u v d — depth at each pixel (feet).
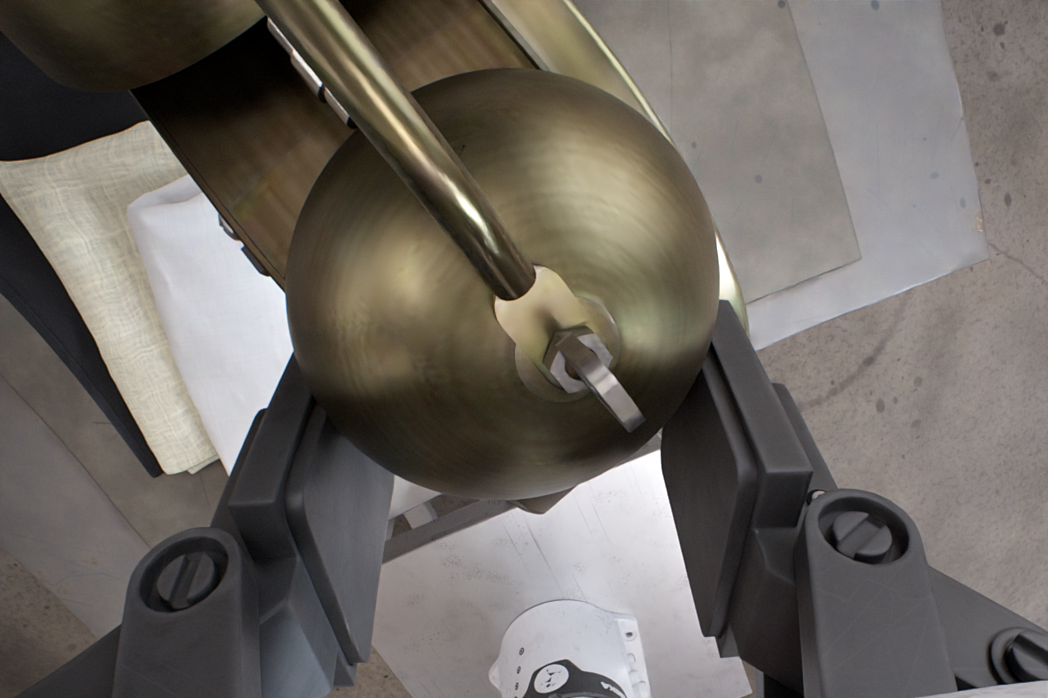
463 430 0.208
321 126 0.215
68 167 0.974
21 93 0.982
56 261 1.048
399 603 2.359
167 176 1.037
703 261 0.227
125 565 1.522
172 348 1.183
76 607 1.536
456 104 0.182
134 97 0.211
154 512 1.454
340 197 0.182
